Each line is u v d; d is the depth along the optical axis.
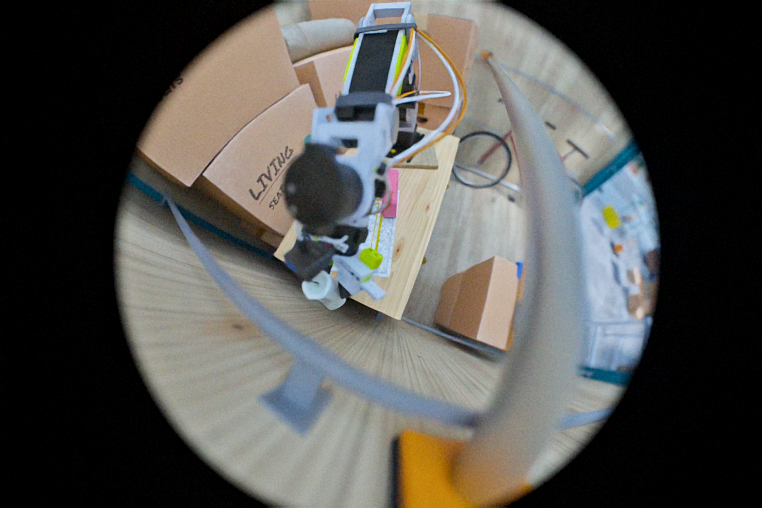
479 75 0.752
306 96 0.303
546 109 0.673
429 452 0.052
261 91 0.190
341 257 0.209
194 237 0.112
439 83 0.385
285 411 0.061
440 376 0.238
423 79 0.392
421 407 0.062
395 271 0.374
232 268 0.263
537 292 0.054
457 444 0.059
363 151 0.125
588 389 0.216
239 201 0.273
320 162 0.091
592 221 1.408
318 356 0.074
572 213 0.052
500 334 0.501
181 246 0.156
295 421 0.058
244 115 0.191
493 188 1.576
